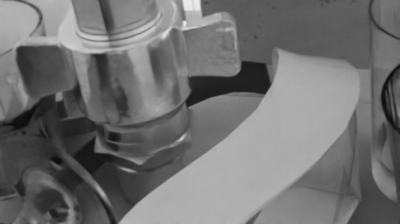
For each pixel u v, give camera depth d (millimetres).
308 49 781
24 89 375
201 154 439
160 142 377
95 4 332
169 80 356
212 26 355
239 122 458
